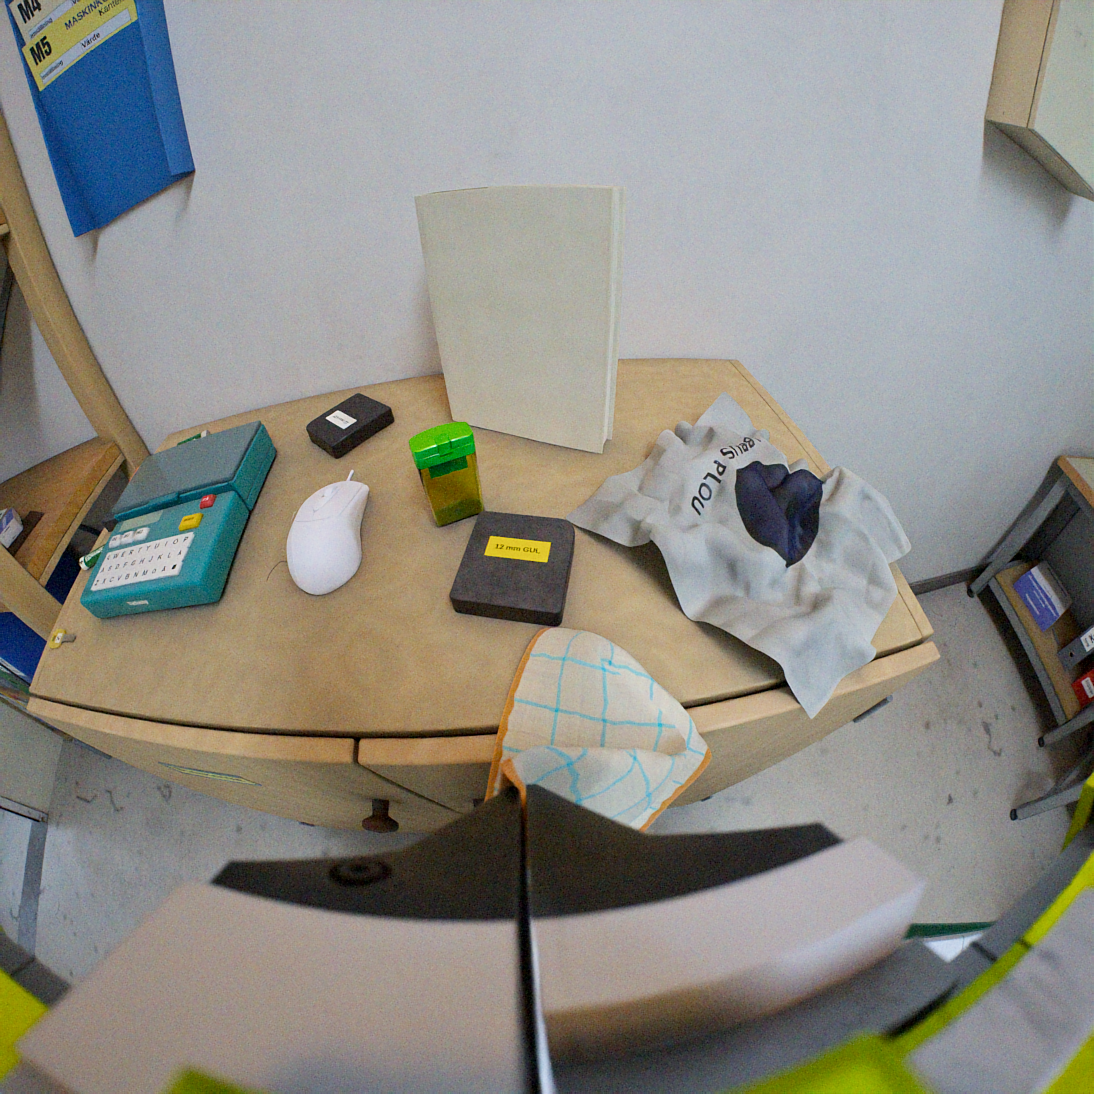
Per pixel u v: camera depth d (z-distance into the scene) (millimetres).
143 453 457
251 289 355
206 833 737
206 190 255
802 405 554
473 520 315
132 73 109
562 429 354
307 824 662
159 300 326
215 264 320
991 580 993
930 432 601
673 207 348
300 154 261
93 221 214
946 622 1049
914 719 869
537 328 292
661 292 425
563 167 314
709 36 197
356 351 442
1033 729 730
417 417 412
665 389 432
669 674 232
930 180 269
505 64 227
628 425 388
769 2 152
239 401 457
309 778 246
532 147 296
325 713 220
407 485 344
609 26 198
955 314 412
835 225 346
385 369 466
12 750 568
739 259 392
